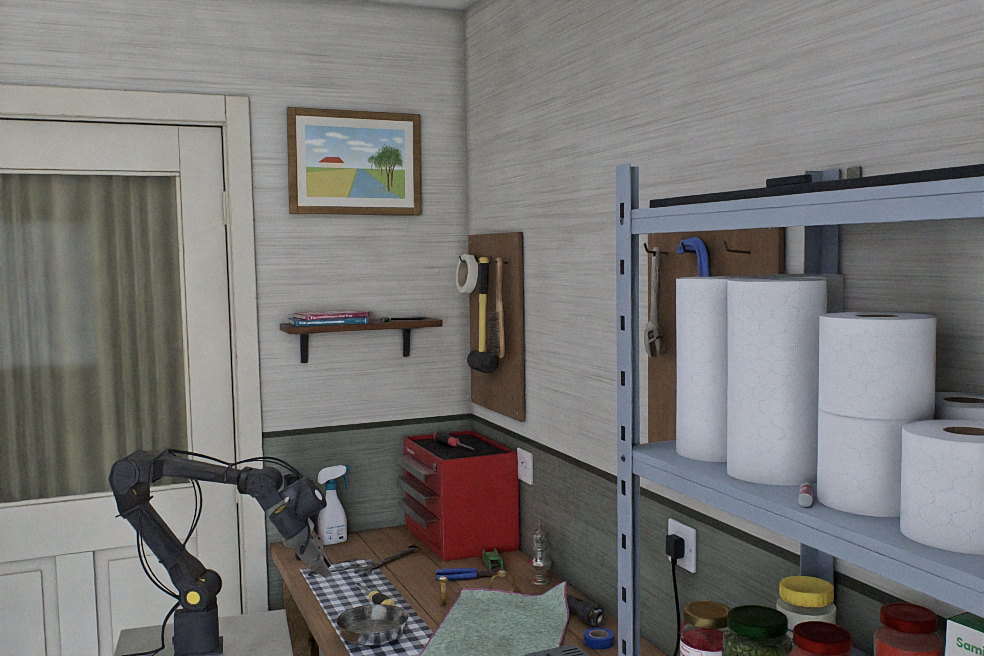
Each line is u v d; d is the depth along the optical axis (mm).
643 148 1794
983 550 772
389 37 2572
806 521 902
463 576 2223
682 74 1661
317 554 1812
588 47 1979
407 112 2608
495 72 2457
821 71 1338
